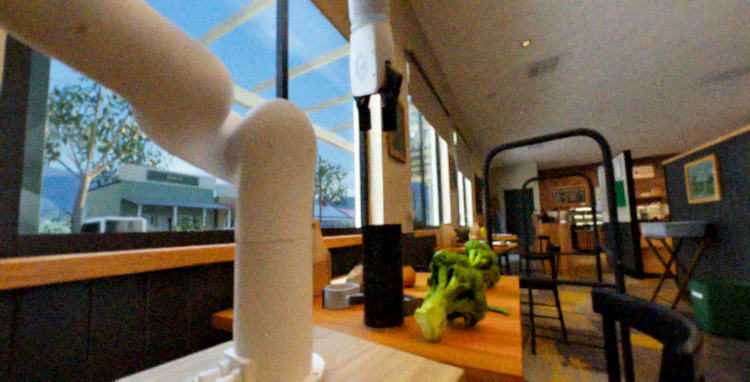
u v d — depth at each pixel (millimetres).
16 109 582
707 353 2043
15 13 199
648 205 9786
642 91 4901
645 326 674
